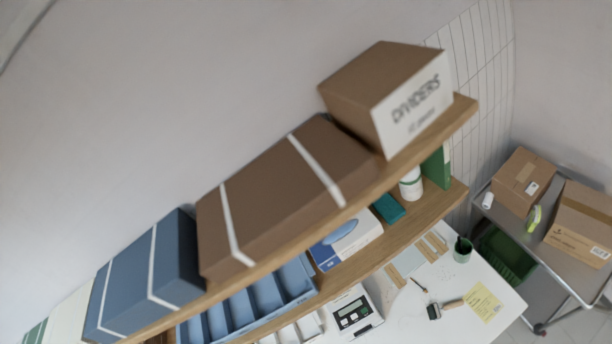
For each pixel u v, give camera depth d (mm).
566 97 575
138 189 609
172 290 458
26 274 640
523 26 615
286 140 600
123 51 442
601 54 339
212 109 561
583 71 445
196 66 502
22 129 440
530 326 766
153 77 488
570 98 557
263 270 461
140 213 647
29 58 377
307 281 729
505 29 655
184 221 618
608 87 360
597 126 467
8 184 485
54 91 431
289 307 679
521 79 777
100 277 630
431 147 421
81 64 426
